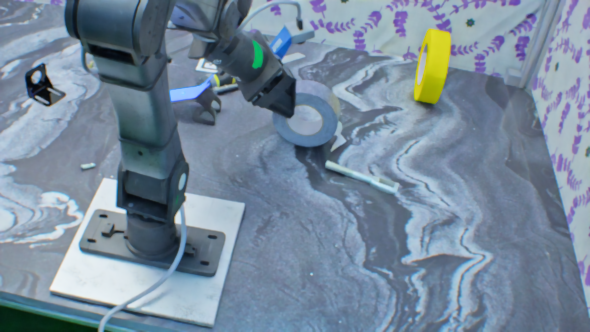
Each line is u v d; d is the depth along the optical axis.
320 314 0.807
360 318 0.809
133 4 0.530
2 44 1.182
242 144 1.039
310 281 0.846
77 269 0.799
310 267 0.864
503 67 1.290
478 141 1.125
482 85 1.270
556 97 1.132
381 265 0.881
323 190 0.980
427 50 1.131
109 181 0.925
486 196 1.016
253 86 0.925
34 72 1.051
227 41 0.842
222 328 0.773
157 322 0.767
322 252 0.886
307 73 1.219
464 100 1.219
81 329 1.570
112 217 0.860
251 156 1.019
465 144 1.113
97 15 0.535
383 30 1.272
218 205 0.917
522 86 1.279
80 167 0.947
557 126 1.107
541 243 0.949
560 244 0.952
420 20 1.246
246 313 0.795
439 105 1.194
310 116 1.117
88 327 1.578
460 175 1.047
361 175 1.000
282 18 1.283
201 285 0.807
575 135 1.018
